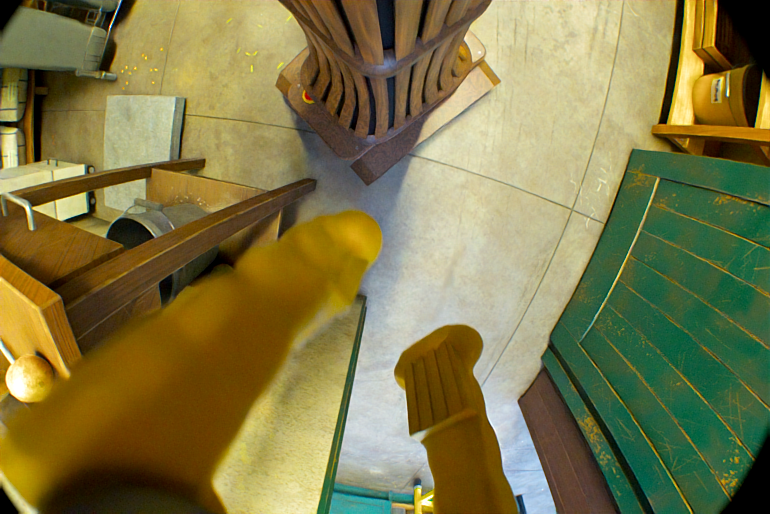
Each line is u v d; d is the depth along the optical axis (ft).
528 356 3.958
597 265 3.087
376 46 0.709
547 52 2.401
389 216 3.329
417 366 0.315
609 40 2.179
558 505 2.414
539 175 2.969
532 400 3.943
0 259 0.461
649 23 1.930
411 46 0.794
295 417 1.852
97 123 3.051
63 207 2.837
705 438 1.065
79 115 2.994
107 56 2.630
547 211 3.118
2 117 2.171
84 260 0.697
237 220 1.570
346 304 0.192
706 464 0.947
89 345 0.639
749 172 1.072
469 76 2.289
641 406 1.849
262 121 3.004
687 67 1.817
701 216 1.628
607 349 2.583
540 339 3.823
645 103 2.392
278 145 3.105
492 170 3.014
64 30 1.571
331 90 1.954
